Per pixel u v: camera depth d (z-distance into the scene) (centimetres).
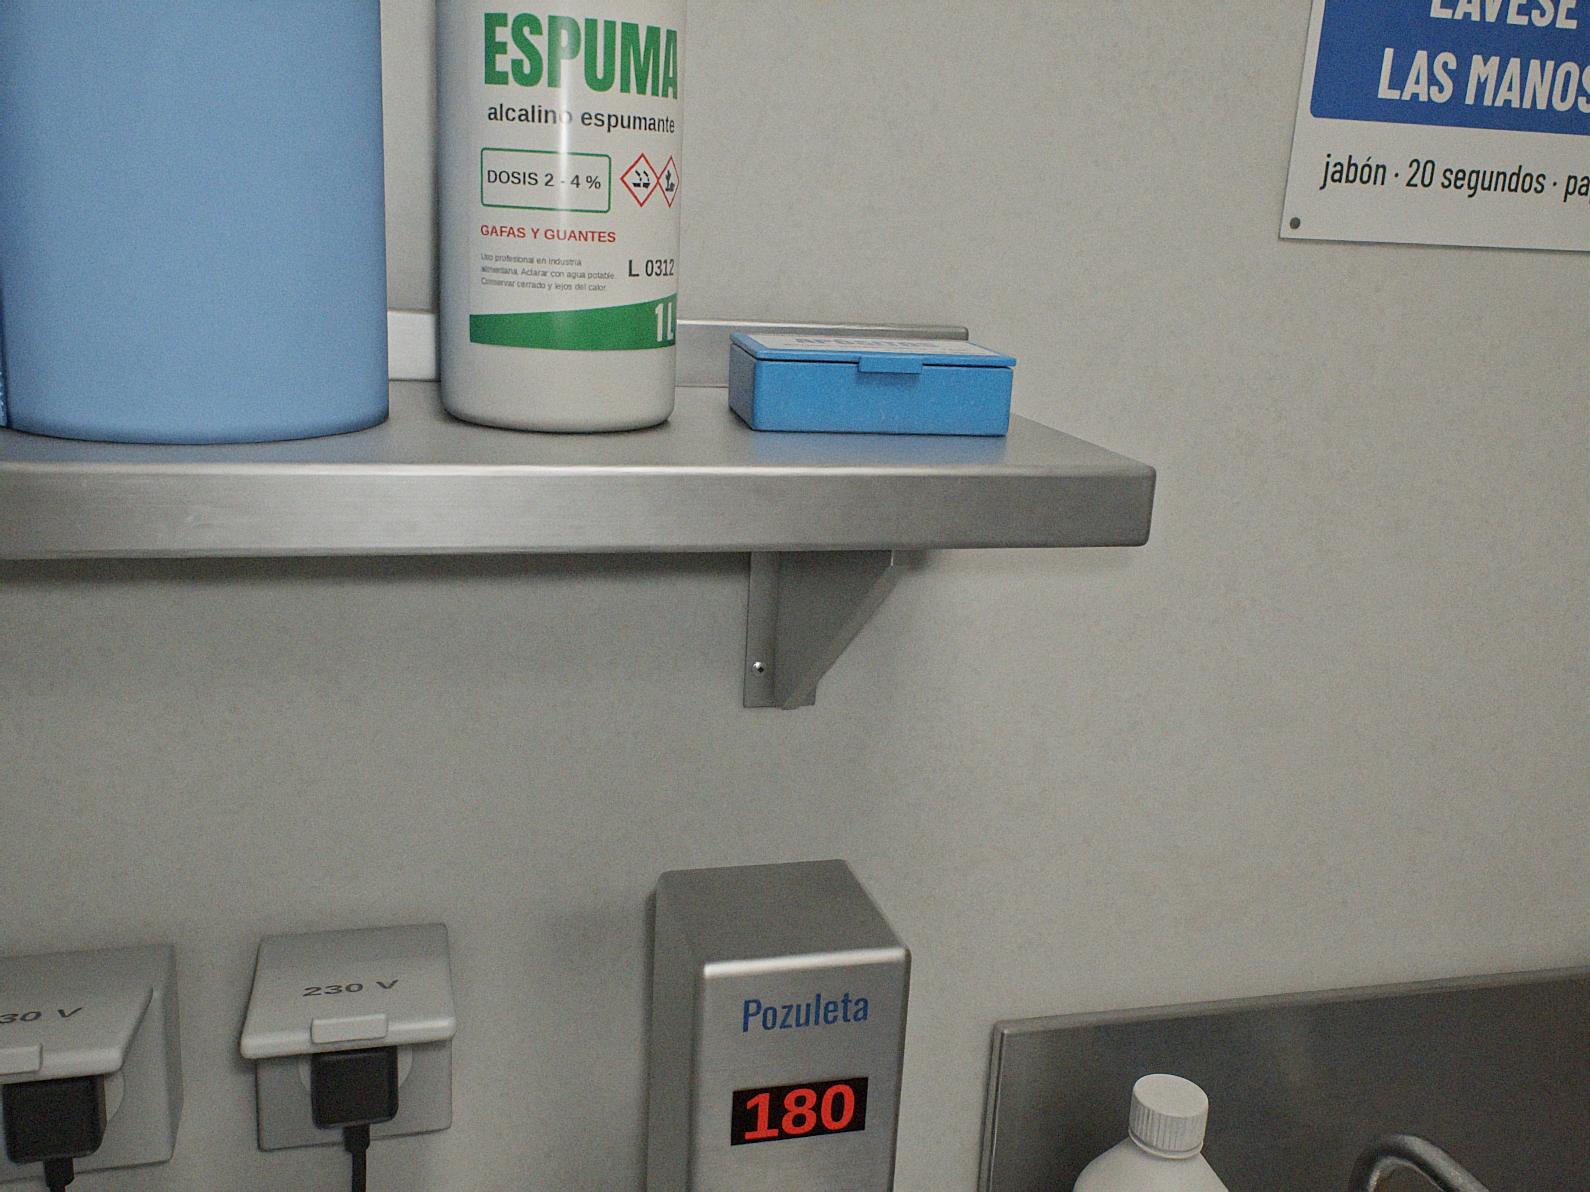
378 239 51.7
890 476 50.7
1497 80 74.5
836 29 65.8
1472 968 90.1
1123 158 70.8
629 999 76.1
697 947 53.0
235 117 45.6
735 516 49.6
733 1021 52.5
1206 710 80.4
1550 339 79.6
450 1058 69.5
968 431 57.4
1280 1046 86.1
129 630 65.0
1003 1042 81.1
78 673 64.9
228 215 46.2
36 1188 70.7
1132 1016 83.1
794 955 52.9
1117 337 73.2
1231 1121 86.7
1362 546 80.1
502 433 52.6
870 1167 55.7
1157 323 73.5
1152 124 70.7
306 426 49.4
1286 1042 86.2
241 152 45.9
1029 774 78.6
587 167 50.4
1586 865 90.2
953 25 67.1
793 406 55.9
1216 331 74.5
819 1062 53.9
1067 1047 82.3
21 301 46.3
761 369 55.3
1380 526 80.0
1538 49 74.6
